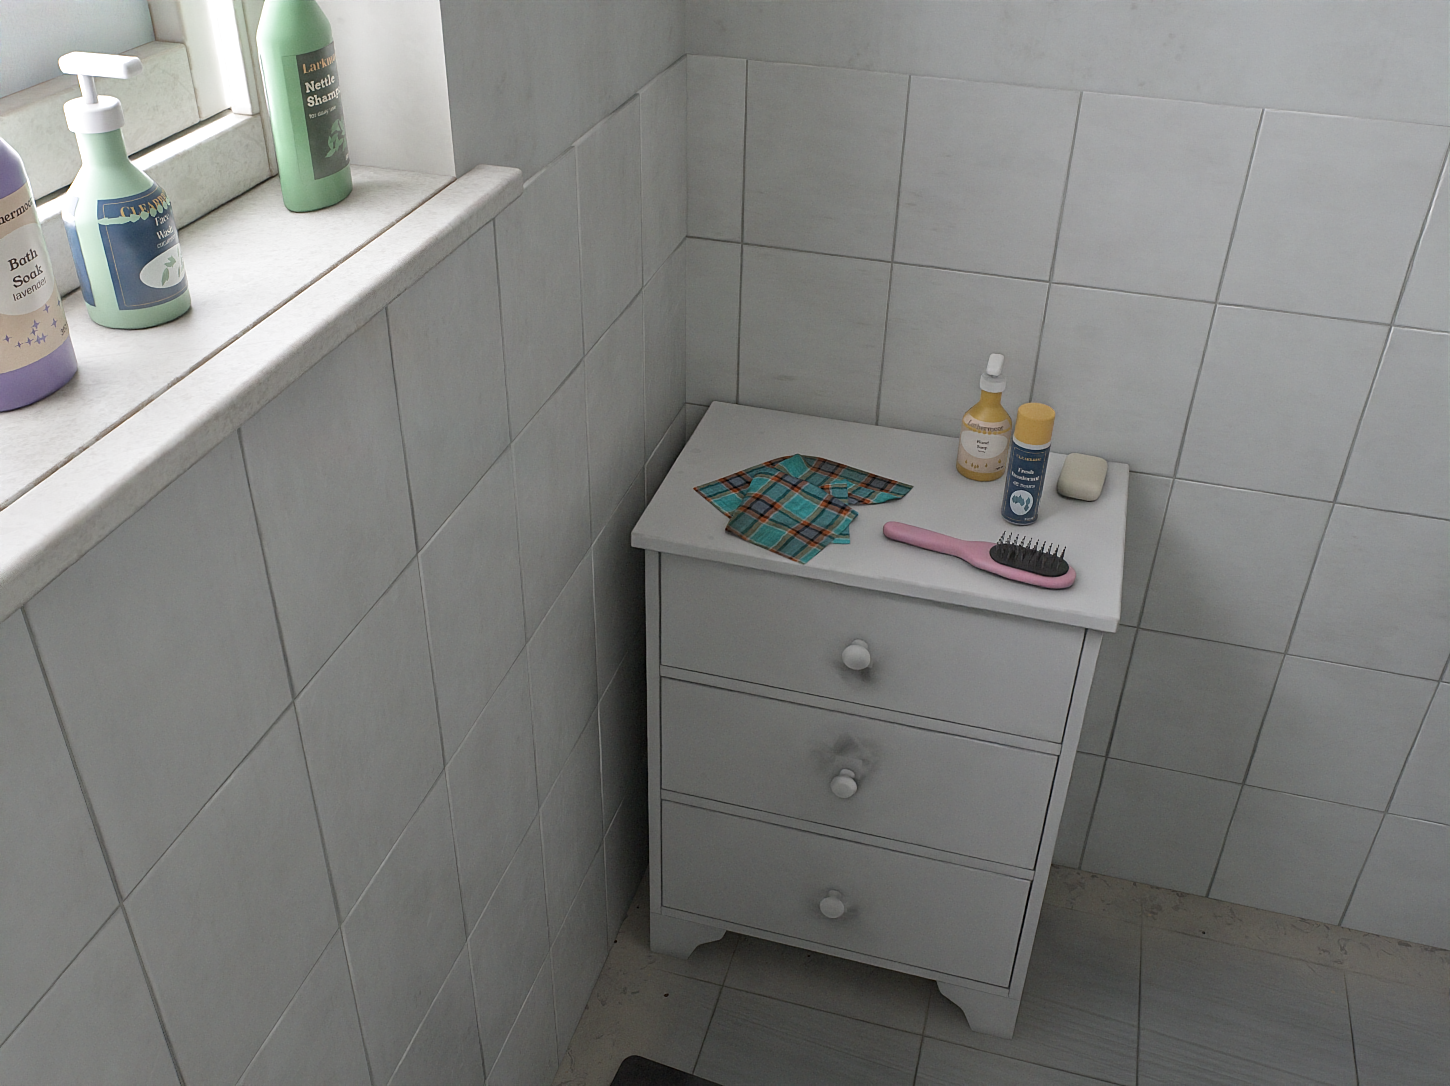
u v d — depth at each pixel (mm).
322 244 993
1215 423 1740
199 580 861
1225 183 1579
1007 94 1592
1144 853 2160
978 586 1544
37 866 757
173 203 996
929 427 1856
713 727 1775
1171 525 1835
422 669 1216
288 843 1031
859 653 1603
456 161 1122
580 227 1413
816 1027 1956
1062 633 1545
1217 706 1972
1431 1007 2008
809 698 1704
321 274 949
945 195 1677
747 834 1866
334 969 1145
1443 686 1853
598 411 1571
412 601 1172
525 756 1528
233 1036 1000
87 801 793
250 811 969
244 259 966
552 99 1297
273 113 1004
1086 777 2110
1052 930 2114
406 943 1287
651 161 1605
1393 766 1944
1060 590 1541
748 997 1996
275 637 962
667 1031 1945
